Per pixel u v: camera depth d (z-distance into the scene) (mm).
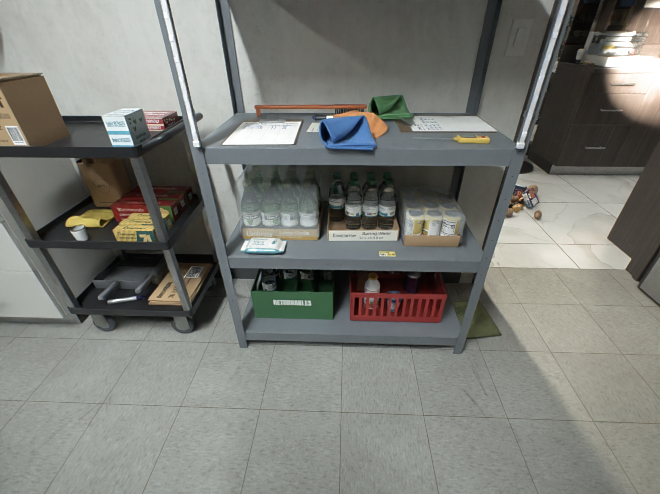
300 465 1087
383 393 1296
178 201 1411
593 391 1296
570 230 2300
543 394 1288
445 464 1086
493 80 1280
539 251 2092
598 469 1070
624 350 1457
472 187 1528
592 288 1797
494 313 1648
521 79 1274
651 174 1896
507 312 1653
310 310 1459
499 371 1374
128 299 1483
